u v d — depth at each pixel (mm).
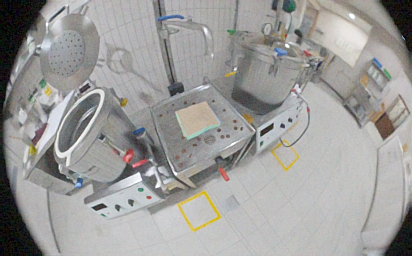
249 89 647
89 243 411
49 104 367
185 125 570
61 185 469
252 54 483
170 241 701
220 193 979
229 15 872
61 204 517
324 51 1645
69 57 191
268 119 614
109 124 322
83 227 509
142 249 601
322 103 1769
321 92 2007
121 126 397
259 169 1103
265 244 682
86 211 653
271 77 524
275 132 689
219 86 909
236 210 891
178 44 931
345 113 1696
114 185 389
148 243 653
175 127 569
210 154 498
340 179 938
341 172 991
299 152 1198
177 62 1084
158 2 315
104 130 298
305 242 607
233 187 1010
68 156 185
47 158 338
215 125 576
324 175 1008
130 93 1031
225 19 900
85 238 426
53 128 303
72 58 208
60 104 443
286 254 576
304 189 951
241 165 1129
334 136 1331
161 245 664
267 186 1005
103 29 423
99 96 373
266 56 448
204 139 536
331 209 749
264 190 985
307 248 555
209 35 182
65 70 209
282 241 673
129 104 1115
